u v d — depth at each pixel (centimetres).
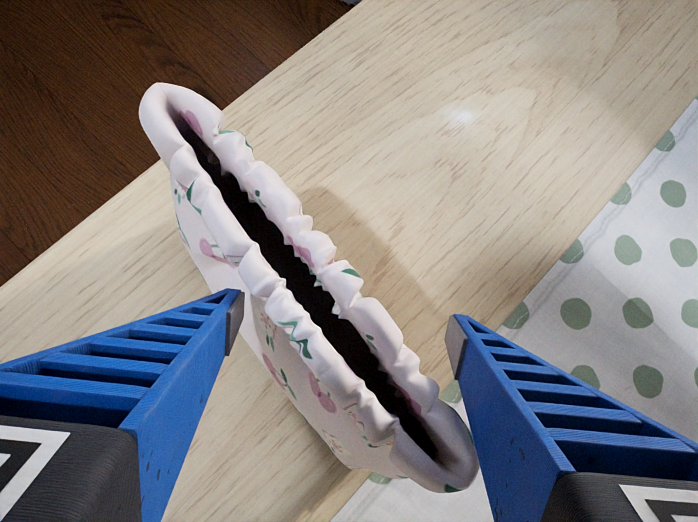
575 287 22.8
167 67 103.9
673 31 27.6
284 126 23.0
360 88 24.0
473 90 24.8
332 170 22.8
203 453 19.1
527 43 26.0
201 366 9.2
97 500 5.3
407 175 23.2
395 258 22.1
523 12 26.5
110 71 102.1
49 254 20.2
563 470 6.5
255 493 19.0
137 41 104.6
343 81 24.0
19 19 102.4
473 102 24.6
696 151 25.6
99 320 19.8
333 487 19.4
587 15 27.0
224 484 18.9
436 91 24.5
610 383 21.8
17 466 5.4
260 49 107.9
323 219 22.1
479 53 25.4
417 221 22.7
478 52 25.5
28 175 94.5
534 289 22.5
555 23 26.6
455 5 26.0
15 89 98.5
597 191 24.3
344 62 24.3
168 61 104.3
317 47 24.3
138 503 6.5
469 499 19.8
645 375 22.1
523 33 26.1
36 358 7.6
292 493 19.1
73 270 20.2
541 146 24.5
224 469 19.0
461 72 25.0
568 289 22.7
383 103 24.0
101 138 98.2
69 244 20.4
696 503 6.2
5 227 91.5
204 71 104.8
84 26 103.9
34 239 91.7
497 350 10.6
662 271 23.5
